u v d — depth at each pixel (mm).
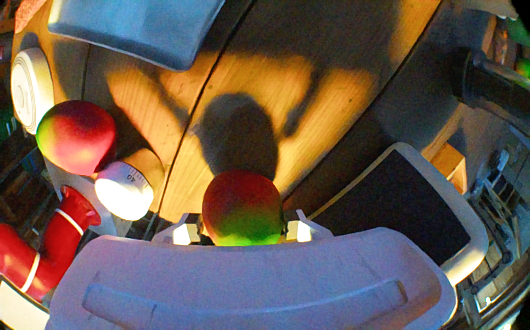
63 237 276
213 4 89
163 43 103
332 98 136
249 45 112
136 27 91
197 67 121
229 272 66
